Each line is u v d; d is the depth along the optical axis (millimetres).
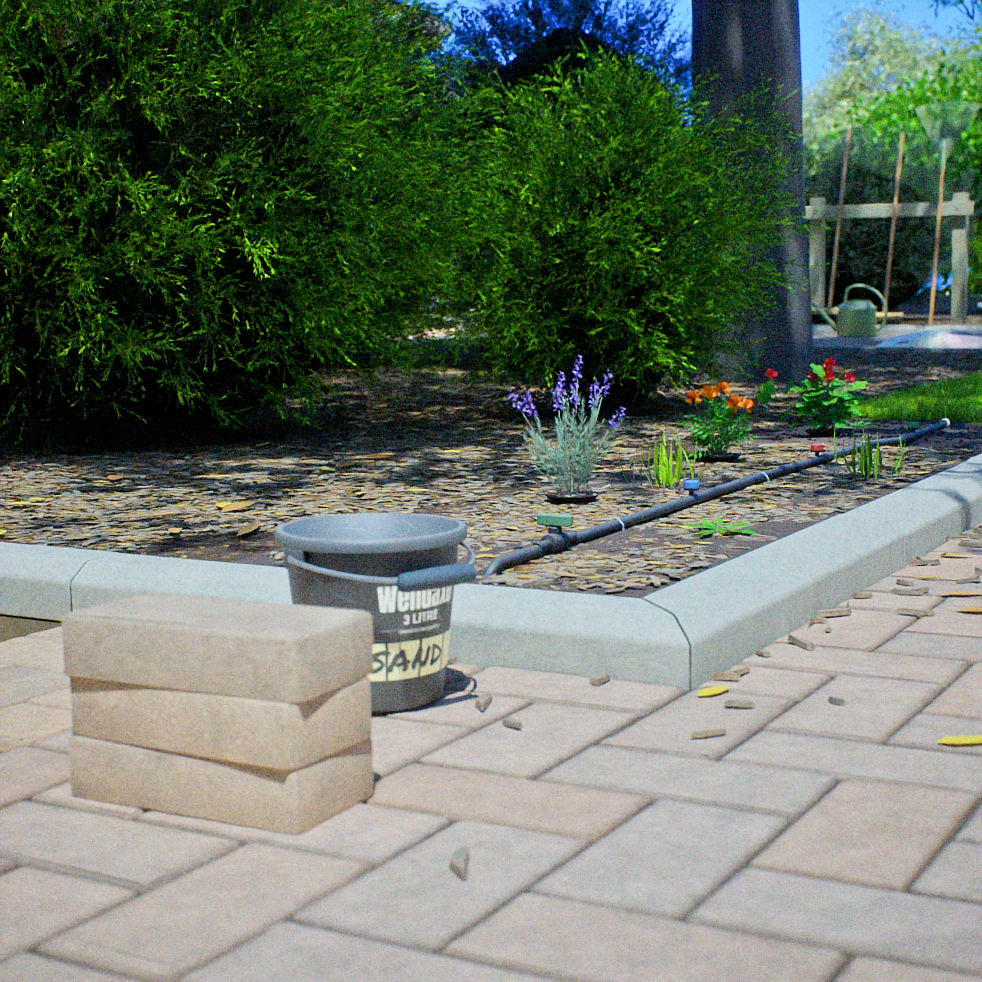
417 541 1548
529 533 2279
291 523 1657
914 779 1357
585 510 2508
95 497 2897
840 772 1380
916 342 7976
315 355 3858
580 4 6584
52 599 2092
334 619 1289
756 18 5618
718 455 3126
